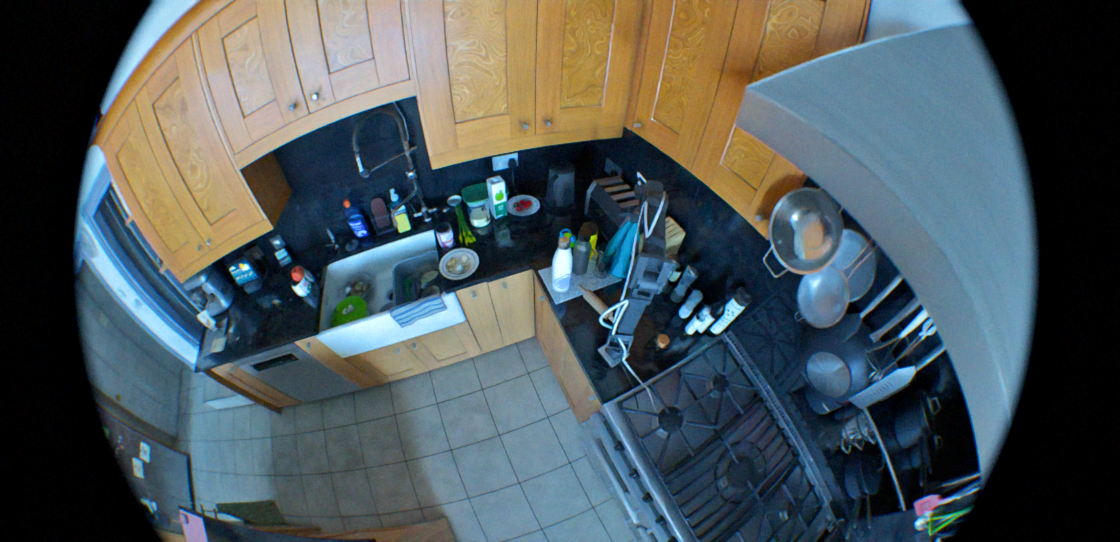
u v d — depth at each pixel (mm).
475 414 1558
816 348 523
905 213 105
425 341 1340
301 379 1090
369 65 610
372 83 661
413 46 638
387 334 1129
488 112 953
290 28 349
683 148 963
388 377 1455
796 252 584
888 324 321
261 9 221
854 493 343
